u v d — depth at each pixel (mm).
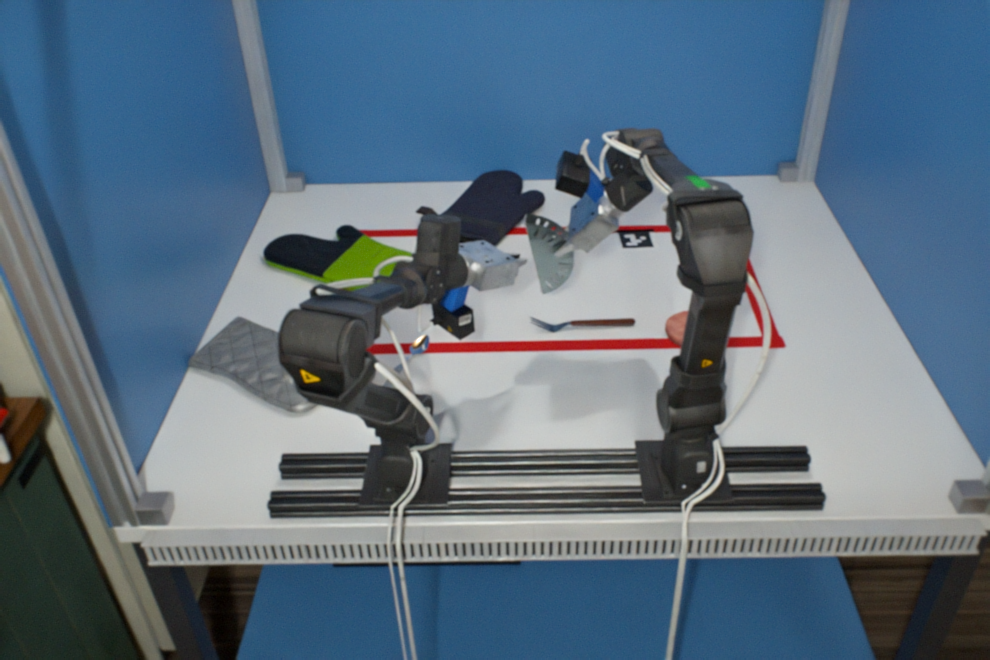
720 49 1965
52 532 1531
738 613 1854
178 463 1394
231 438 1437
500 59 1978
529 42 1956
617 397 1499
